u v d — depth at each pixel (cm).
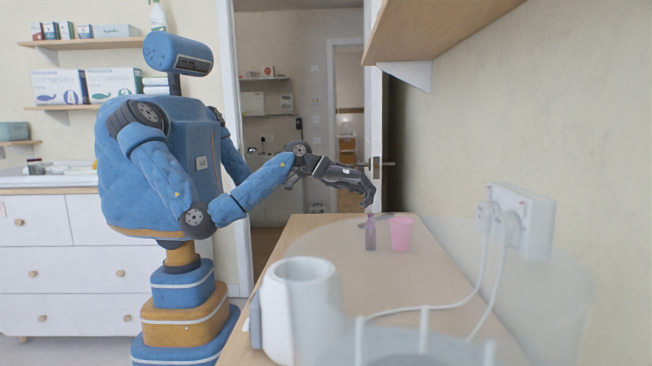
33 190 170.6
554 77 47.1
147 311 118.2
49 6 207.8
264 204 385.3
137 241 175.1
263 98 384.8
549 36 48.0
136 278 179.4
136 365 117.5
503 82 61.8
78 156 226.2
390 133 203.7
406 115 153.2
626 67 35.2
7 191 171.1
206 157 116.5
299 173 98.1
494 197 58.5
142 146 84.9
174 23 206.9
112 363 178.2
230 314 137.3
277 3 350.8
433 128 109.0
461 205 84.6
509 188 55.4
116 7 206.4
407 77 109.4
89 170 185.6
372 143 133.7
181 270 120.5
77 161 222.6
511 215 50.8
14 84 218.3
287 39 380.2
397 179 181.0
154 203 100.7
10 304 185.7
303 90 390.7
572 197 43.8
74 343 195.3
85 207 172.5
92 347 191.4
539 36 50.4
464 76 81.1
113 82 197.9
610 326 37.9
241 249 233.6
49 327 187.6
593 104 39.9
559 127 46.2
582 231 42.1
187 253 122.1
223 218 82.6
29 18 209.7
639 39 33.6
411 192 145.1
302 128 396.5
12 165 229.3
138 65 212.8
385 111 212.5
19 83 218.0
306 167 89.1
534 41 51.7
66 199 172.0
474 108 75.3
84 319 185.7
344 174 89.4
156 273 121.4
